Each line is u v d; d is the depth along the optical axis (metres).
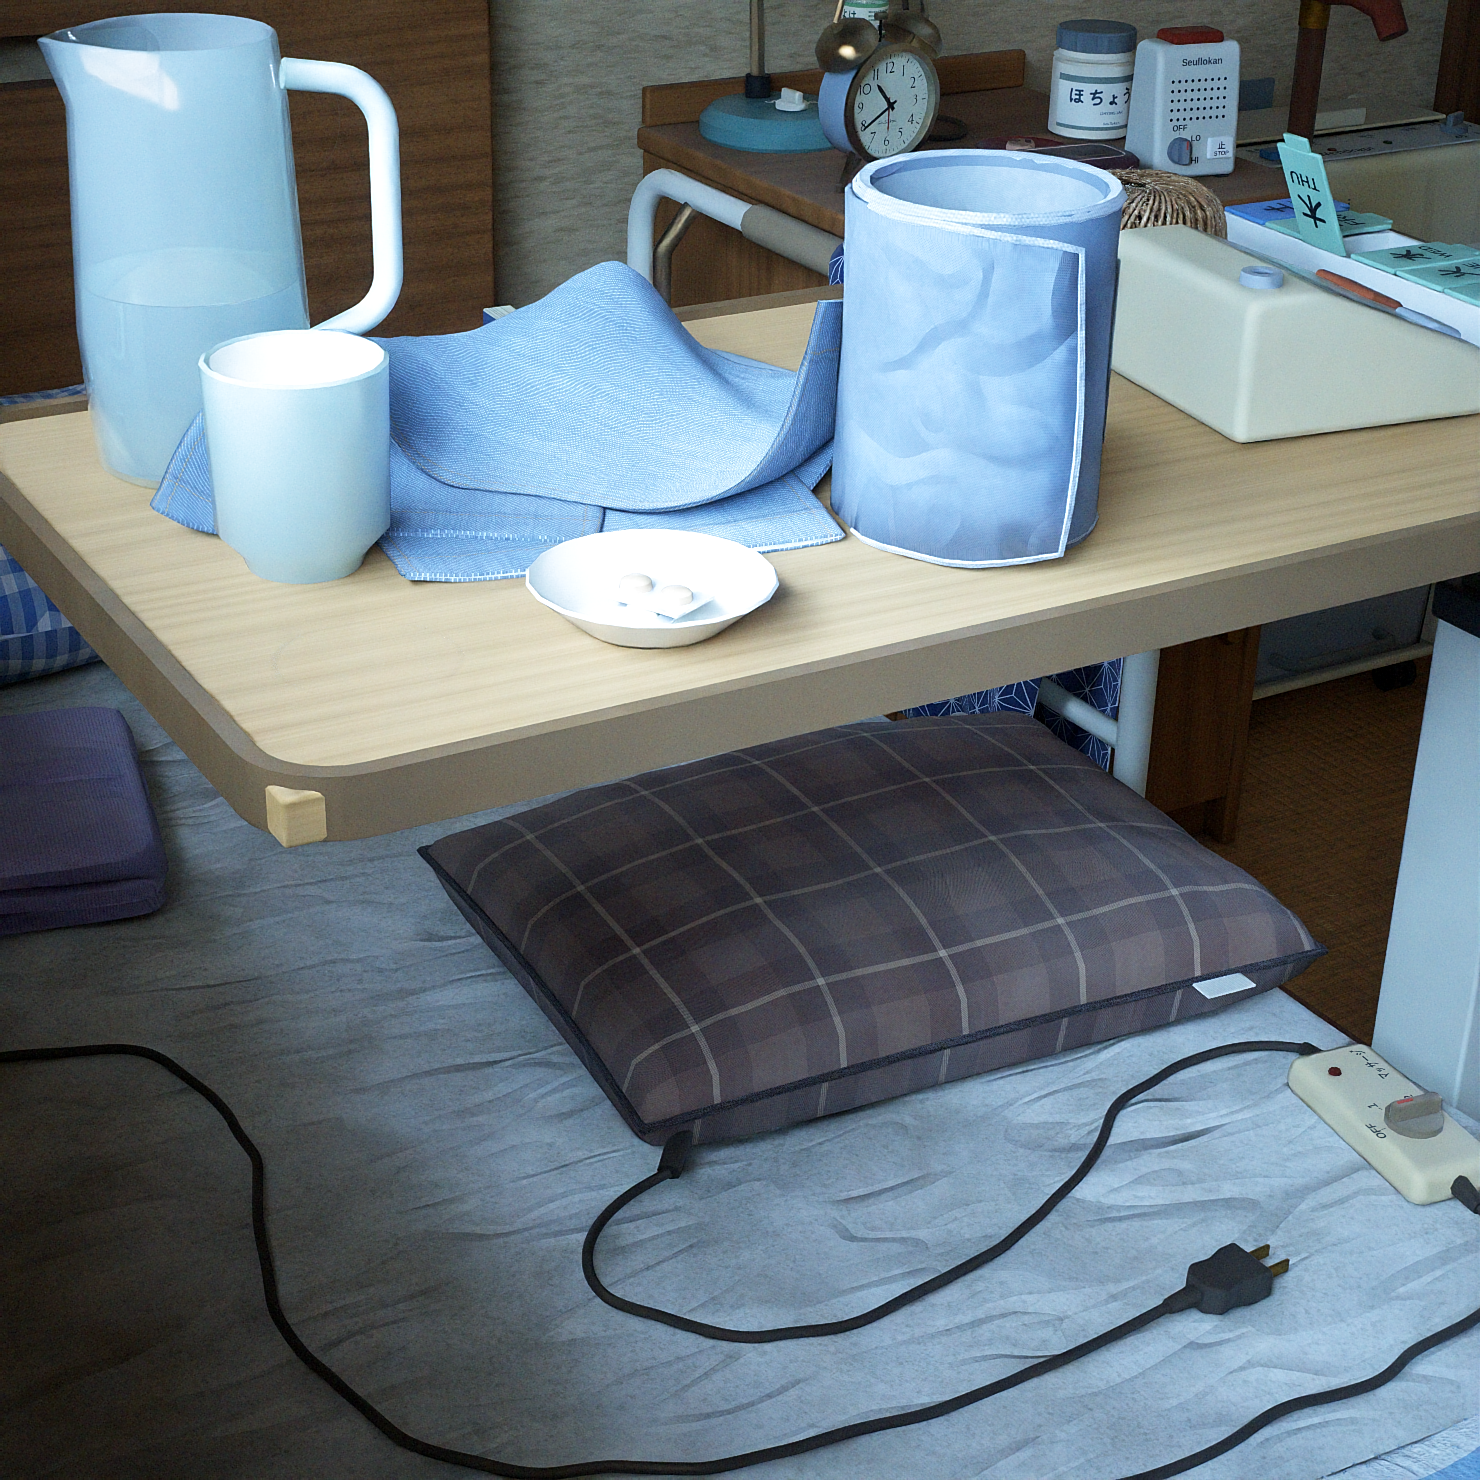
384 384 0.946
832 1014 1.262
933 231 0.941
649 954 1.293
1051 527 0.977
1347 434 1.144
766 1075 1.244
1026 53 2.503
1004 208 1.033
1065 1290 1.184
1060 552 0.983
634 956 1.294
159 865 1.462
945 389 0.960
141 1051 1.331
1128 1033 1.352
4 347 2.029
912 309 0.955
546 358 1.096
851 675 0.901
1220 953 1.351
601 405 1.086
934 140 2.239
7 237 1.996
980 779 1.434
